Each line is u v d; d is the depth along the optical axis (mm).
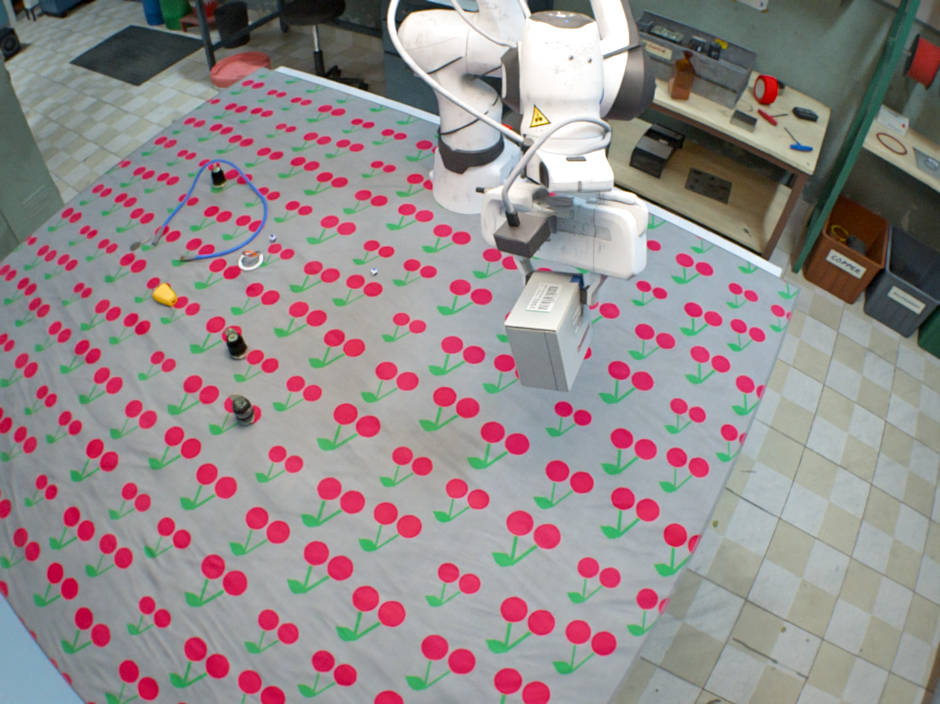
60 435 867
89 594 720
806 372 2111
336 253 1114
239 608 737
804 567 1673
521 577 784
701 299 1078
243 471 856
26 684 514
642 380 972
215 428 895
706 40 2122
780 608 1599
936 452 1906
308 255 1110
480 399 943
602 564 796
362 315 1031
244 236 1139
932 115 1865
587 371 979
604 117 696
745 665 1501
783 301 1086
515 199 677
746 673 1486
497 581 780
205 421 901
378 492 849
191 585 748
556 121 592
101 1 4444
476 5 2059
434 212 1184
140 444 870
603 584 779
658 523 831
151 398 919
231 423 901
